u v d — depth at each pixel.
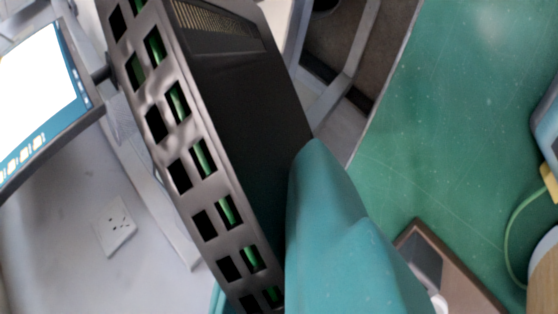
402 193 0.179
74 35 0.683
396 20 0.730
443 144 0.142
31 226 0.314
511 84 0.093
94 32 0.605
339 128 0.770
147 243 0.410
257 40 0.076
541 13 0.063
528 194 0.101
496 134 0.111
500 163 0.114
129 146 0.490
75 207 0.388
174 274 0.395
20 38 0.628
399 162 0.171
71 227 0.361
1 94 0.279
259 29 0.086
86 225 0.379
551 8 0.055
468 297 0.153
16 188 0.225
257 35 0.079
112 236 0.382
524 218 0.107
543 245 0.090
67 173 0.420
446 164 0.145
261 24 0.095
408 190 0.174
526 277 0.113
